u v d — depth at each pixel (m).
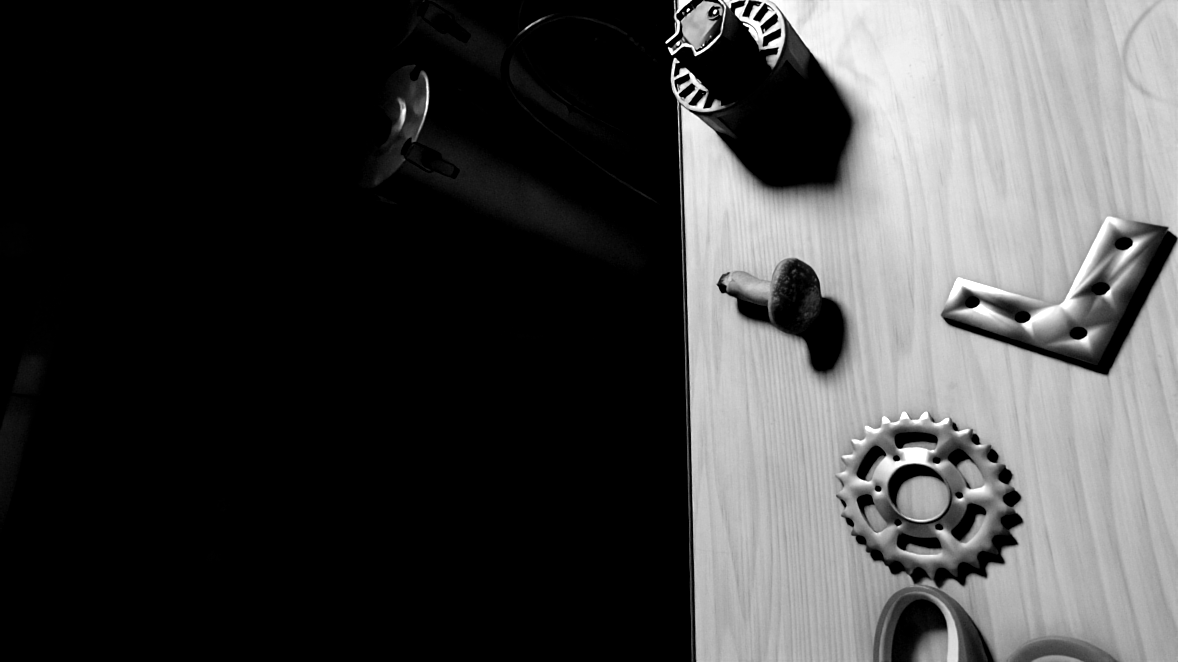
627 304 1.140
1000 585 0.264
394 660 1.370
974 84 0.318
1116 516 0.246
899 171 0.332
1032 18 0.307
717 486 0.357
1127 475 0.246
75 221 1.049
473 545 1.515
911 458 0.293
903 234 0.323
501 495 1.494
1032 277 0.282
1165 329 0.249
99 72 1.146
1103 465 0.251
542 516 1.397
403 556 1.432
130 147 1.165
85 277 1.084
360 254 1.489
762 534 0.334
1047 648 0.241
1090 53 0.288
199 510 1.145
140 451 1.094
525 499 1.442
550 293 1.194
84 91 1.220
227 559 1.165
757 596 0.328
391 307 1.527
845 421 0.320
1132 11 0.282
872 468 0.307
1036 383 0.272
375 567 1.377
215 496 1.169
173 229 1.196
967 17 0.328
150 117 1.200
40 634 0.958
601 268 0.971
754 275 0.374
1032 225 0.287
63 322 1.045
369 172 0.754
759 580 0.329
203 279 1.221
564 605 1.302
